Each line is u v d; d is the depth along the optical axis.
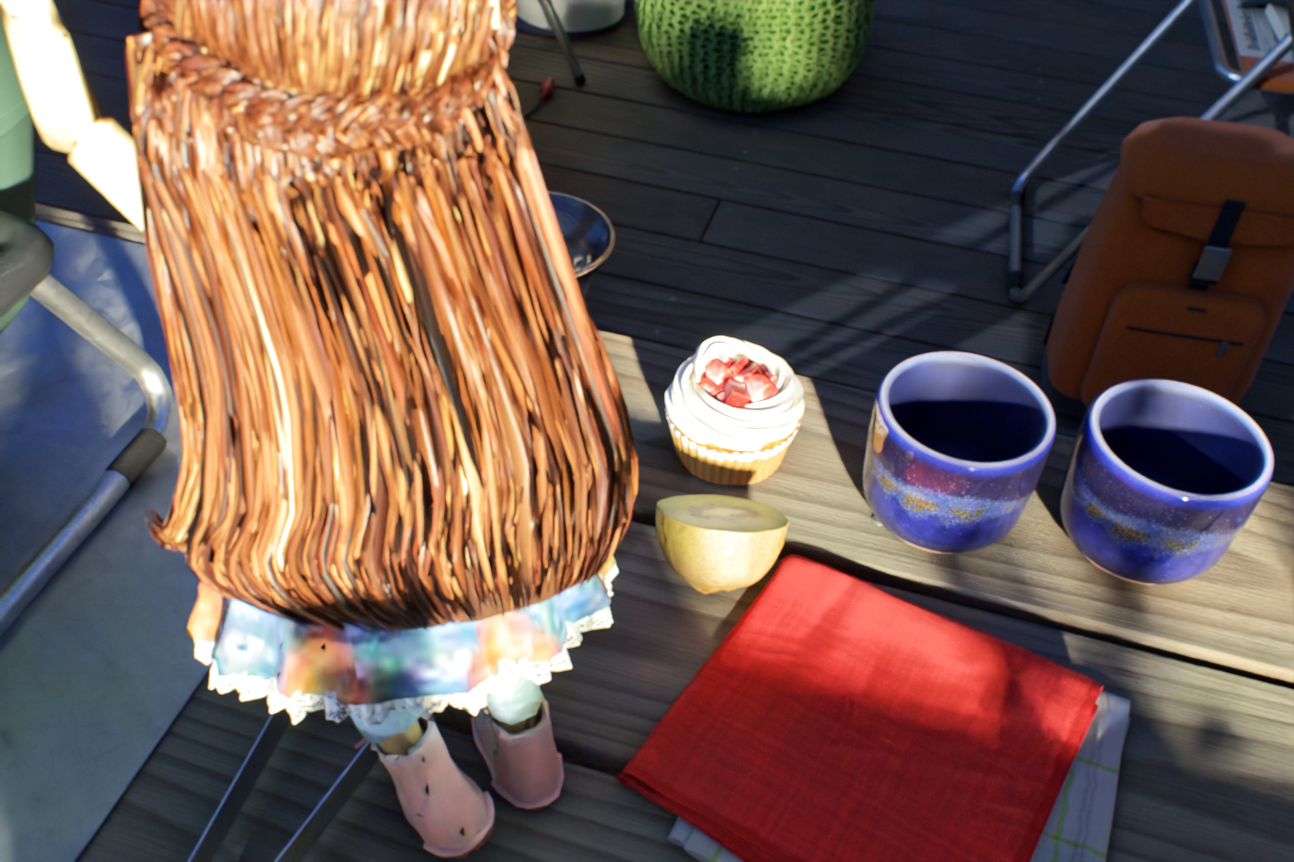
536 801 0.454
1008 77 2.703
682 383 0.576
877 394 0.541
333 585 0.319
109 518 0.554
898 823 0.452
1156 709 0.504
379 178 0.249
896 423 0.525
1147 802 0.472
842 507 0.581
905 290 2.100
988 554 0.563
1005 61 2.759
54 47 0.254
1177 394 0.553
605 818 0.458
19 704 0.481
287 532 0.307
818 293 2.082
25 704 0.481
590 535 0.337
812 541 0.564
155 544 0.544
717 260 2.141
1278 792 0.478
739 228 2.218
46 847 0.438
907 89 2.640
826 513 0.578
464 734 0.482
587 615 0.372
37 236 0.435
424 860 0.442
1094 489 0.527
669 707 0.495
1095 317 1.716
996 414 0.570
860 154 2.430
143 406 0.609
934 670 0.502
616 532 0.342
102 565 0.534
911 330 2.018
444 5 0.233
